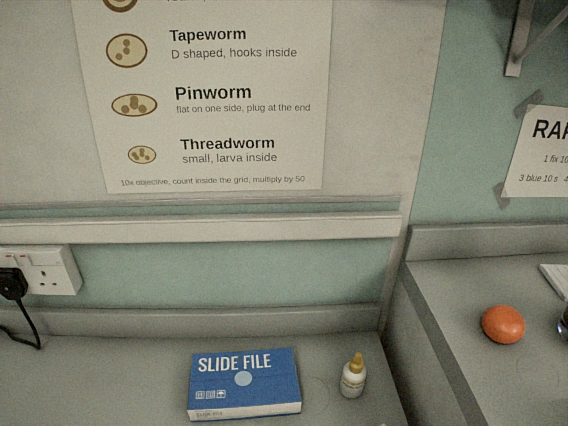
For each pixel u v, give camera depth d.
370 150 0.471
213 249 0.534
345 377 0.494
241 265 0.553
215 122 0.434
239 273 0.561
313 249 0.547
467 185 0.508
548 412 0.318
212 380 0.497
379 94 0.432
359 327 0.620
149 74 0.397
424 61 0.413
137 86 0.402
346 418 0.483
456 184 0.506
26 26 0.353
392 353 0.601
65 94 0.400
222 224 0.491
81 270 0.538
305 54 0.400
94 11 0.353
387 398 0.510
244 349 0.591
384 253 0.562
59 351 0.559
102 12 0.355
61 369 0.528
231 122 0.436
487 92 0.436
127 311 0.576
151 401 0.495
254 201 0.495
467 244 0.542
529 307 0.456
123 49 0.379
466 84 0.429
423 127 0.458
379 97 0.434
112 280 0.552
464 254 0.552
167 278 0.557
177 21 0.369
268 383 0.496
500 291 0.487
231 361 0.528
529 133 0.468
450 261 0.550
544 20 0.388
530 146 0.478
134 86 0.402
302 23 0.381
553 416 0.313
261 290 0.583
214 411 0.460
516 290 0.488
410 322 0.526
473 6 0.379
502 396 0.340
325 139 0.459
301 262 0.558
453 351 0.397
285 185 0.486
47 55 0.373
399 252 0.564
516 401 0.333
